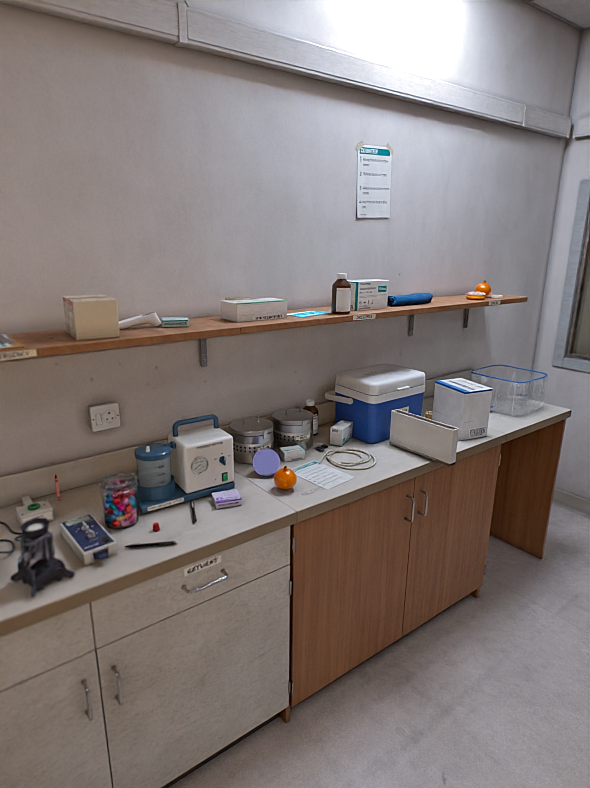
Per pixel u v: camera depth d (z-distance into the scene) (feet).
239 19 5.850
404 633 7.393
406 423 6.940
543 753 6.006
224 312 6.228
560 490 11.629
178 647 4.982
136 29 5.109
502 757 5.956
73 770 4.594
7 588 4.200
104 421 5.865
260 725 6.277
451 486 7.230
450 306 7.859
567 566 9.489
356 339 8.136
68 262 5.373
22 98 4.808
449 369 9.795
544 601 8.557
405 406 7.454
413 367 9.140
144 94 5.434
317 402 7.950
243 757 5.935
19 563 4.211
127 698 4.763
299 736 6.192
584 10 8.958
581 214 10.306
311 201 7.015
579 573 9.290
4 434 5.390
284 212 6.800
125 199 5.566
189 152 5.862
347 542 6.146
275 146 6.495
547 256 10.945
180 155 5.809
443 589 7.766
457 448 7.125
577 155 10.222
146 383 6.202
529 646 7.599
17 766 4.260
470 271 9.477
